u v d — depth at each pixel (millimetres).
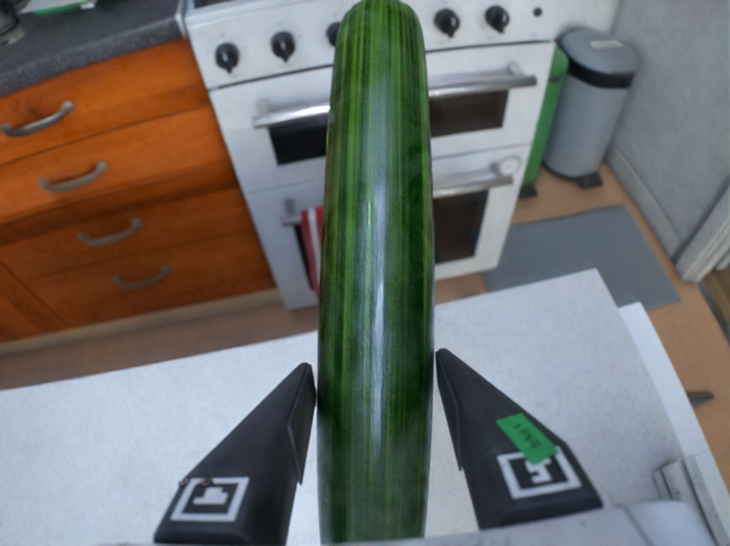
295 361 437
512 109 840
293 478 142
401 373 173
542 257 1396
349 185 187
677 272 1325
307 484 372
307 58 695
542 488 94
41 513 361
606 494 316
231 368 437
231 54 636
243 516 100
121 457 392
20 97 644
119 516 361
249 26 632
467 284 1370
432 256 193
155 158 817
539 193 1551
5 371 1308
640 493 338
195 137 800
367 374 172
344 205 187
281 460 131
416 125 192
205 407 416
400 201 182
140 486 376
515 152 936
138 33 598
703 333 1204
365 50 193
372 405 170
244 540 95
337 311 182
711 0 918
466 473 135
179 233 990
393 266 178
